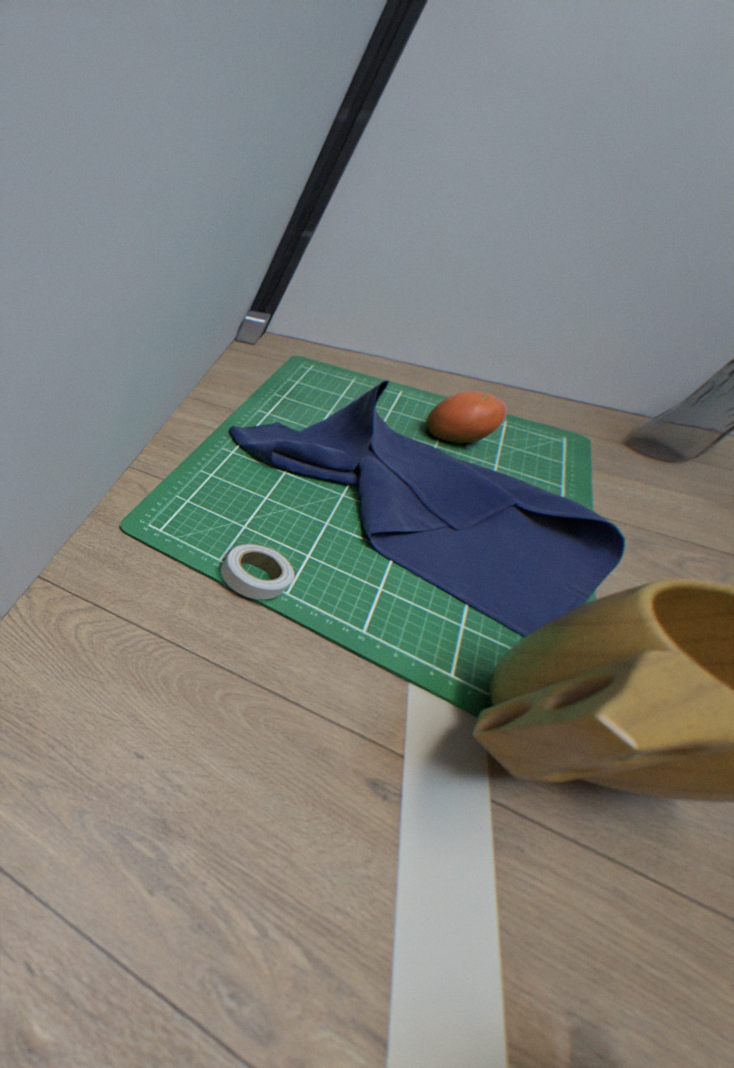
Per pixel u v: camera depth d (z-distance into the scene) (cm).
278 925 16.7
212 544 29.7
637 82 32.0
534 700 17.7
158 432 39.2
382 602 26.7
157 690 23.0
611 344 40.7
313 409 41.8
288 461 34.8
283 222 42.5
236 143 20.7
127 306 18.9
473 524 31.3
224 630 25.5
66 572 28.2
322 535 30.5
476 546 29.8
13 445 16.0
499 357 45.2
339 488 33.9
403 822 19.1
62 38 9.0
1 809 19.2
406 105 38.0
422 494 32.2
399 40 34.7
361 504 32.1
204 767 20.5
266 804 19.5
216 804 19.4
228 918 16.8
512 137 36.3
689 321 37.6
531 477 35.3
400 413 41.6
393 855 18.3
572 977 15.9
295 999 15.4
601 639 17.1
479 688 23.0
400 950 16.3
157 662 24.0
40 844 18.3
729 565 29.6
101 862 18.0
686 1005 15.5
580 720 14.1
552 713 15.9
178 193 17.7
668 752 15.0
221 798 19.6
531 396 44.8
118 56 10.7
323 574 28.1
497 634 25.3
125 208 14.6
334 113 37.8
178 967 15.9
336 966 16.0
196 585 27.7
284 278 48.3
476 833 18.9
